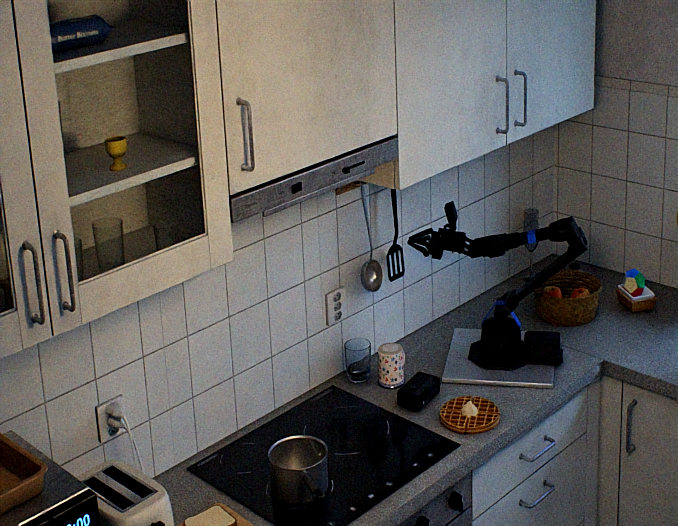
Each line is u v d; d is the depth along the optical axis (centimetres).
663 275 380.2
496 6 307.9
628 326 352.7
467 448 291.9
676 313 359.1
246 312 303.7
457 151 306.0
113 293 228.6
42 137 210.2
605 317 360.0
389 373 323.9
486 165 374.2
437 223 359.7
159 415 287.0
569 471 332.9
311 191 265.8
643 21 365.1
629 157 379.8
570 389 321.0
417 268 356.0
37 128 209.1
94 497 223.2
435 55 292.0
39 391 258.8
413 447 293.1
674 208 371.0
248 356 307.1
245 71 244.7
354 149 278.3
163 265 237.0
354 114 272.9
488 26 306.8
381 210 338.1
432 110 294.9
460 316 368.4
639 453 333.1
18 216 209.3
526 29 320.3
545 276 325.1
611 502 345.5
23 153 207.8
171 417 290.2
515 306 328.5
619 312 362.8
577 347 341.6
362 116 275.2
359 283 336.3
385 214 339.8
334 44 263.7
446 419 303.0
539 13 323.7
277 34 249.8
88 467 273.0
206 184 242.0
